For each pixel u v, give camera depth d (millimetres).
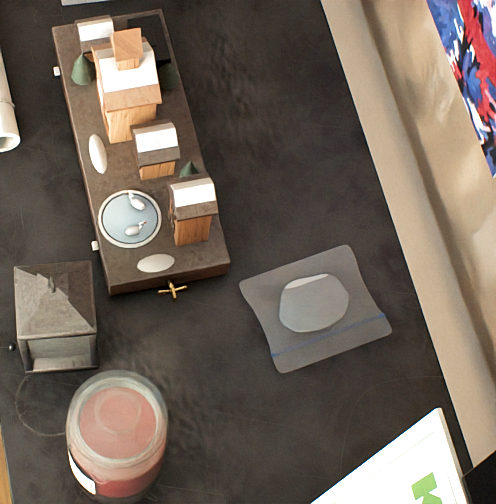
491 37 1014
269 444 1100
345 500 882
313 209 1210
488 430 1234
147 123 1160
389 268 1181
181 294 1167
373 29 1382
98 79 1163
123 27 1266
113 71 1119
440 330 1330
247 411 1114
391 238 1196
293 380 1128
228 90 1274
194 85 1276
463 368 1277
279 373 1131
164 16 1317
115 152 1197
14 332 1147
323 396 1121
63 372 1129
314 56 1294
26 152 1237
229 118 1258
